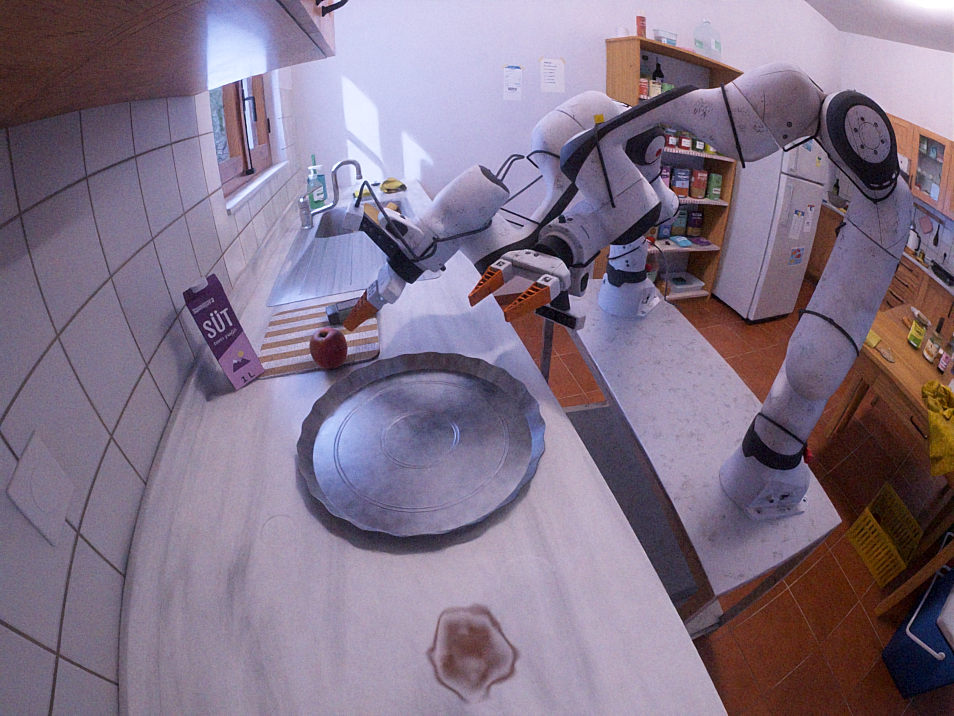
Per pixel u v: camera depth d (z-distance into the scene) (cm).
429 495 47.8
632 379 92.3
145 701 17.4
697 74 195.4
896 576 77.5
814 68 193.2
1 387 14.9
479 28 164.3
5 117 8.8
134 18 11.0
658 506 114.3
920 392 71.3
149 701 18.0
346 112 176.9
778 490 56.1
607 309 117.3
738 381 89.7
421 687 28.8
